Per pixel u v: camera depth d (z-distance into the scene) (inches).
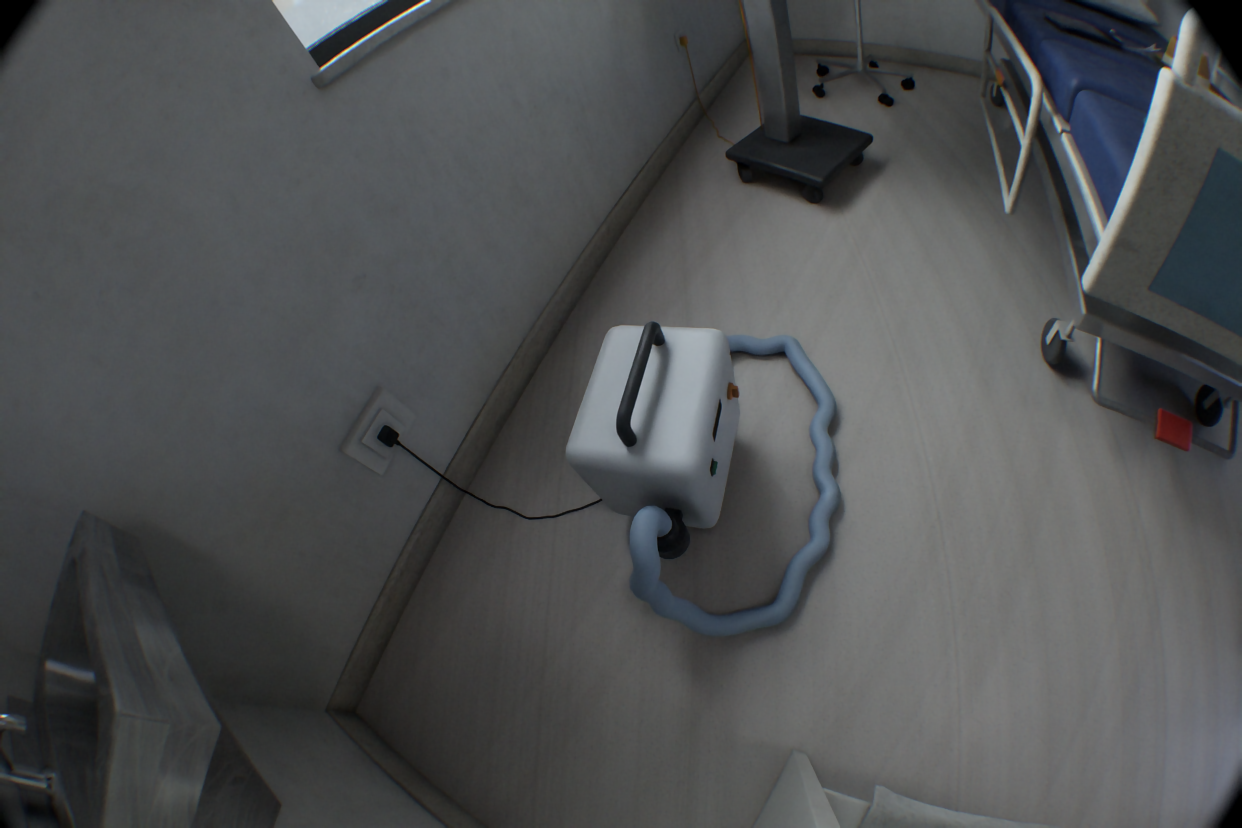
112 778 6.38
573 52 43.07
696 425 29.09
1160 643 19.91
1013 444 33.68
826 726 29.51
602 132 52.43
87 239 14.31
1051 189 33.19
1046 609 26.70
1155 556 23.31
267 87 20.48
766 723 31.11
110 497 19.03
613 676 36.48
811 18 69.89
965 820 14.88
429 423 43.53
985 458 34.24
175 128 16.55
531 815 32.15
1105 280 16.73
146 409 20.65
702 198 61.10
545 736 35.45
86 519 13.91
